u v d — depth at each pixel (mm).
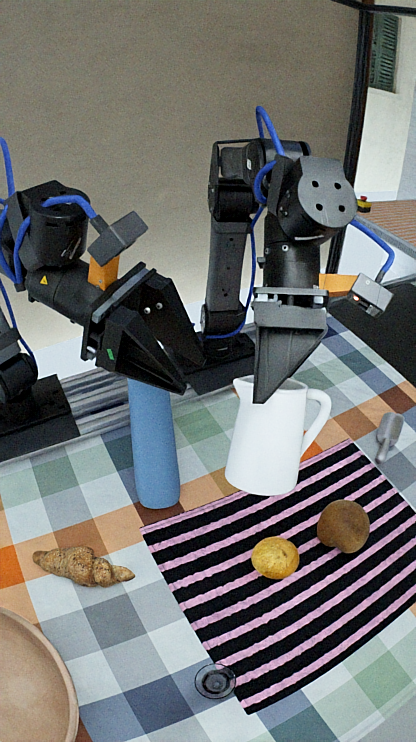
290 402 405
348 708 425
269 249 424
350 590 577
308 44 1929
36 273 417
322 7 1776
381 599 558
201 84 1853
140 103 1780
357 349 1054
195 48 1699
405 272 3158
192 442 816
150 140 1936
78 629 525
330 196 343
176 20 1551
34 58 1384
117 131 1821
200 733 409
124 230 358
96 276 402
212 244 736
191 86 1837
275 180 383
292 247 410
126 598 573
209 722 423
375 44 3710
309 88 2144
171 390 429
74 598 564
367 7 618
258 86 1999
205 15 1588
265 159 416
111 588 584
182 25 1582
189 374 908
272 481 413
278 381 399
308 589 583
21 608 539
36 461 762
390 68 4071
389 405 901
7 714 389
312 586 587
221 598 575
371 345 2491
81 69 1527
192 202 2292
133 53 1586
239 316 844
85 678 465
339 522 604
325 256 3141
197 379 897
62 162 1783
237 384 423
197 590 585
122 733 402
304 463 776
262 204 453
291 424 408
